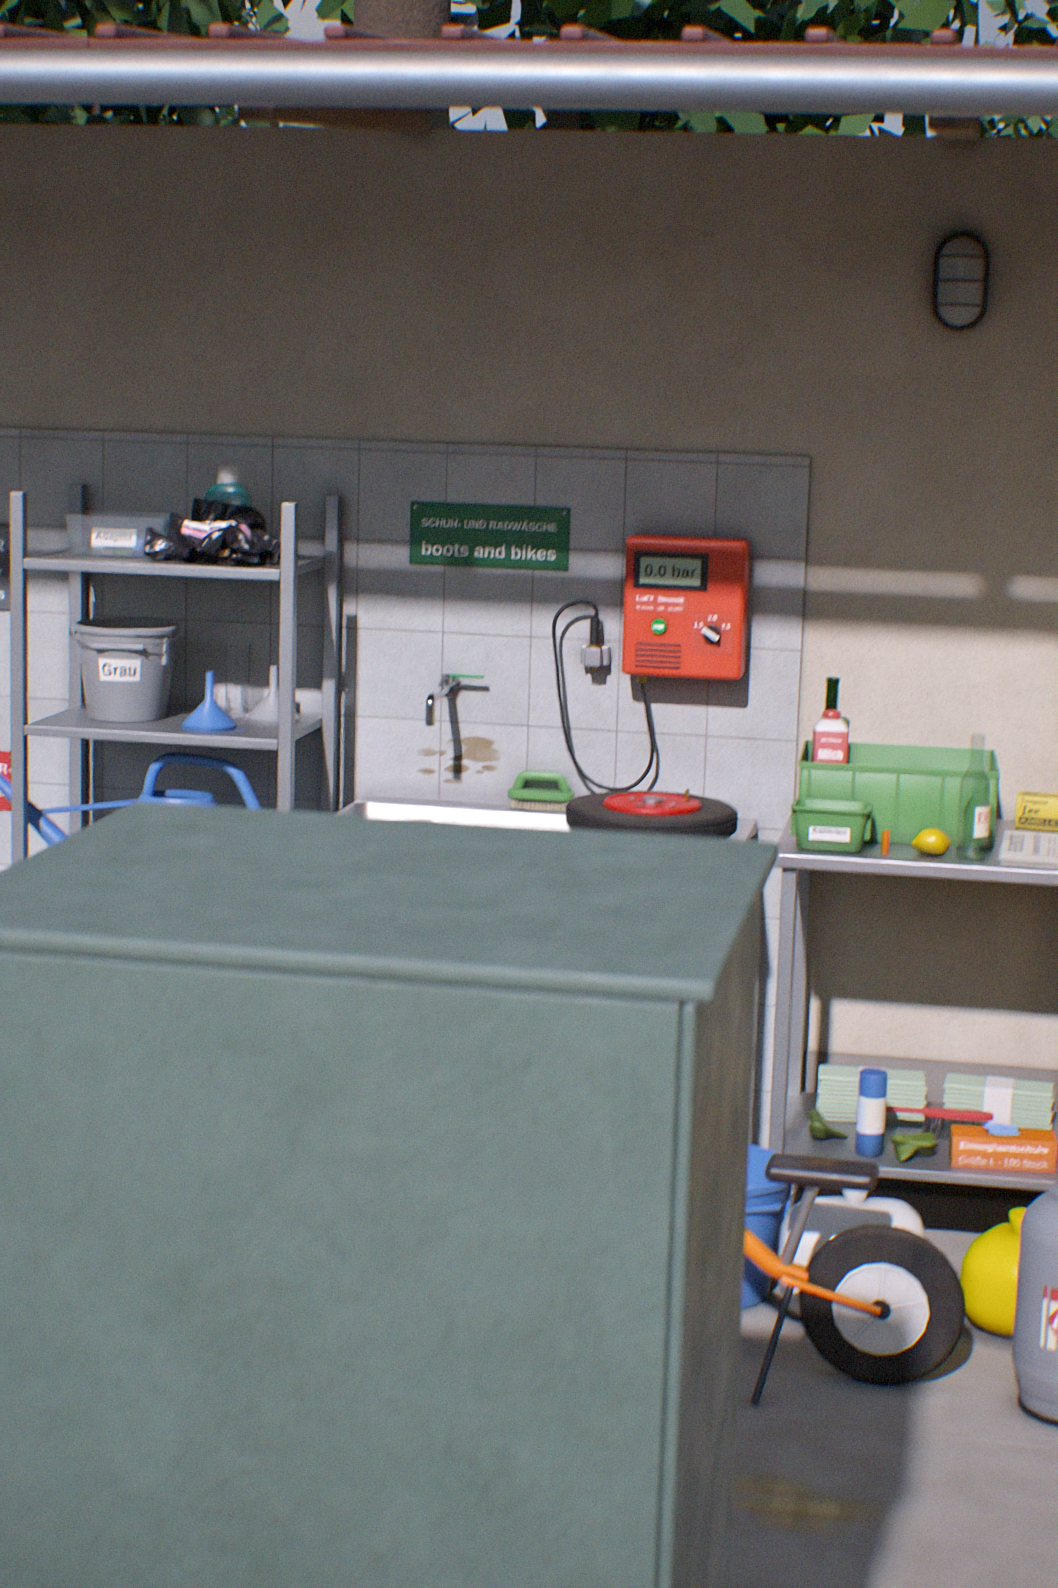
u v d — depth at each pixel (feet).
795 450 17.509
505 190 17.592
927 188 17.059
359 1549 7.422
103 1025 7.303
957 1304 14.447
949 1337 14.484
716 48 13.073
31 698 18.830
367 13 27.124
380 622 18.234
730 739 17.895
